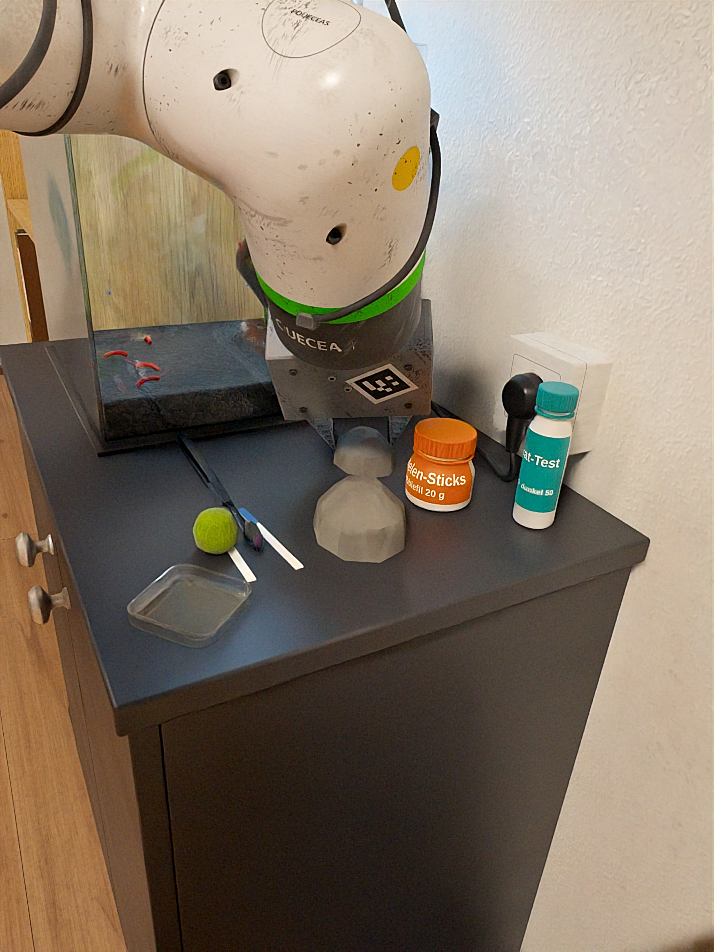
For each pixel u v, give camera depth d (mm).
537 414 522
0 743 1213
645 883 631
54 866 1029
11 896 988
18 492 1948
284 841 506
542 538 539
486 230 659
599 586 561
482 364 699
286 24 302
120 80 337
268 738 449
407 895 632
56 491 556
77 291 576
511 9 583
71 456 610
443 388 765
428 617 457
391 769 532
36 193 693
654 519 550
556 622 553
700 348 489
